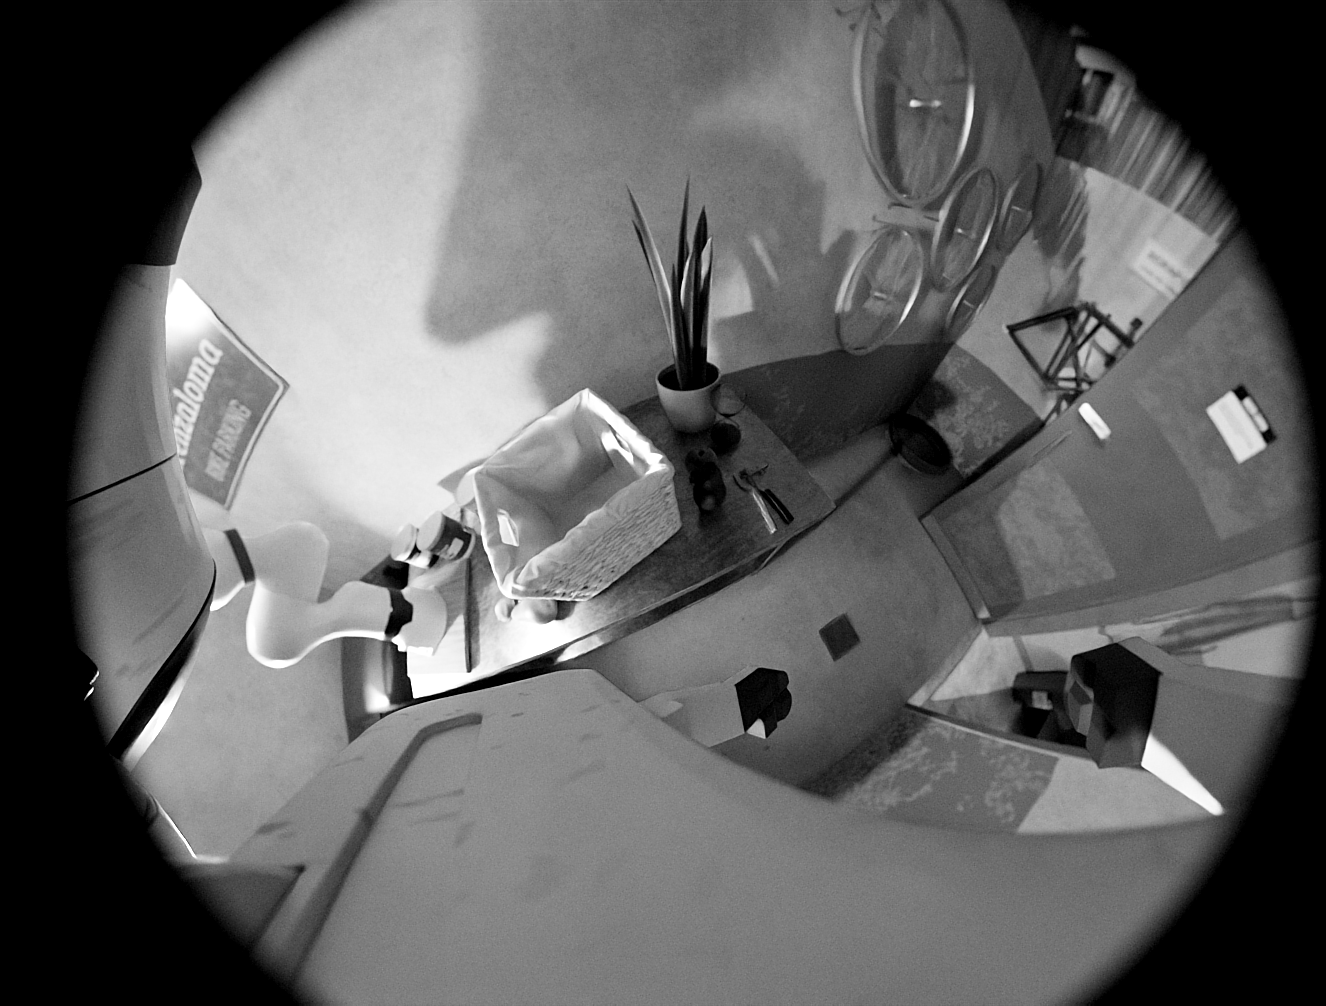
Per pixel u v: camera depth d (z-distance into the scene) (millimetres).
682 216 197
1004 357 698
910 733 644
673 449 544
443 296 198
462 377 337
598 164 135
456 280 191
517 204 144
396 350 204
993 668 778
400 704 313
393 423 292
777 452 522
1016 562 654
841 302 501
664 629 1157
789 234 336
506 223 162
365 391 204
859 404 1222
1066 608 382
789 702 64
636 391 613
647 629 1161
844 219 298
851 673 970
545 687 56
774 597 1186
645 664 1084
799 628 1105
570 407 343
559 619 394
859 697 908
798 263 413
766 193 239
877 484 1432
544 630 385
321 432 165
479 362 337
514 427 509
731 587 1228
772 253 378
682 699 58
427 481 452
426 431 363
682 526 459
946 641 939
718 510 468
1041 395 569
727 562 422
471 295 228
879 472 1474
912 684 880
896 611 1071
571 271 289
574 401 344
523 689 53
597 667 1082
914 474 1450
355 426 226
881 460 1519
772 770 799
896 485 1419
